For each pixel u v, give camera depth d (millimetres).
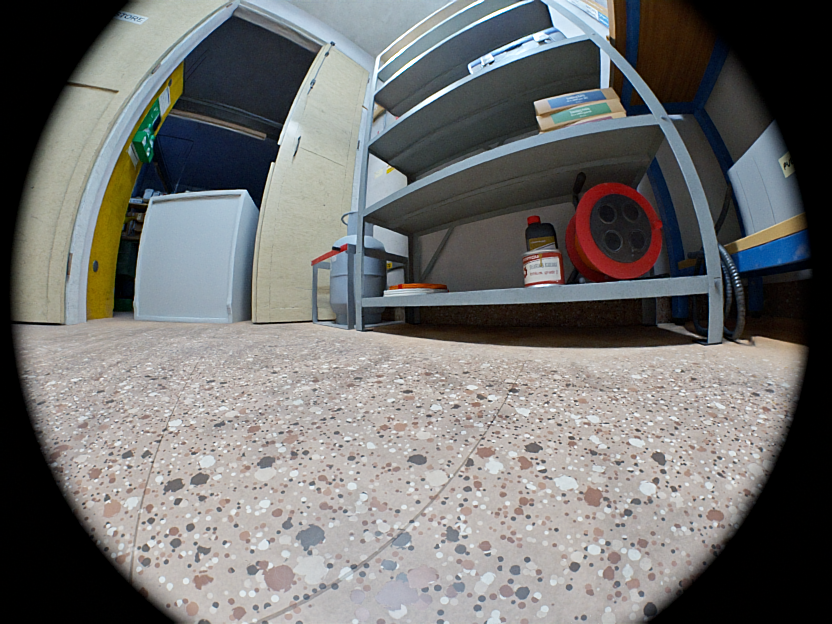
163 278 592
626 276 263
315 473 76
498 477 73
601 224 286
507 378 212
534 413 128
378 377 241
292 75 1746
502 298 377
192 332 426
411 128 659
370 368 277
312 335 572
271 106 2208
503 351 341
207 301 730
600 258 296
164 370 137
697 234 218
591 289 264
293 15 572
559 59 257
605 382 143
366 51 1273
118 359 98
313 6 600
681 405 55
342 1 624
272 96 2009
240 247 865
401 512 57
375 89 794
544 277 352
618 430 73
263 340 440
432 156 841
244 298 953
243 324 776
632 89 193
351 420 138
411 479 79
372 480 77
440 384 214
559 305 562
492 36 399
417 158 857
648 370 129
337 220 1174
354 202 1273
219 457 63
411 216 744
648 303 350
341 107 1144
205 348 283
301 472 74
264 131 1766
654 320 323
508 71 357
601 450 65
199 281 710
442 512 56
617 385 128
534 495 55
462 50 496
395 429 128
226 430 89
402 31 1053
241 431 94
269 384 186
